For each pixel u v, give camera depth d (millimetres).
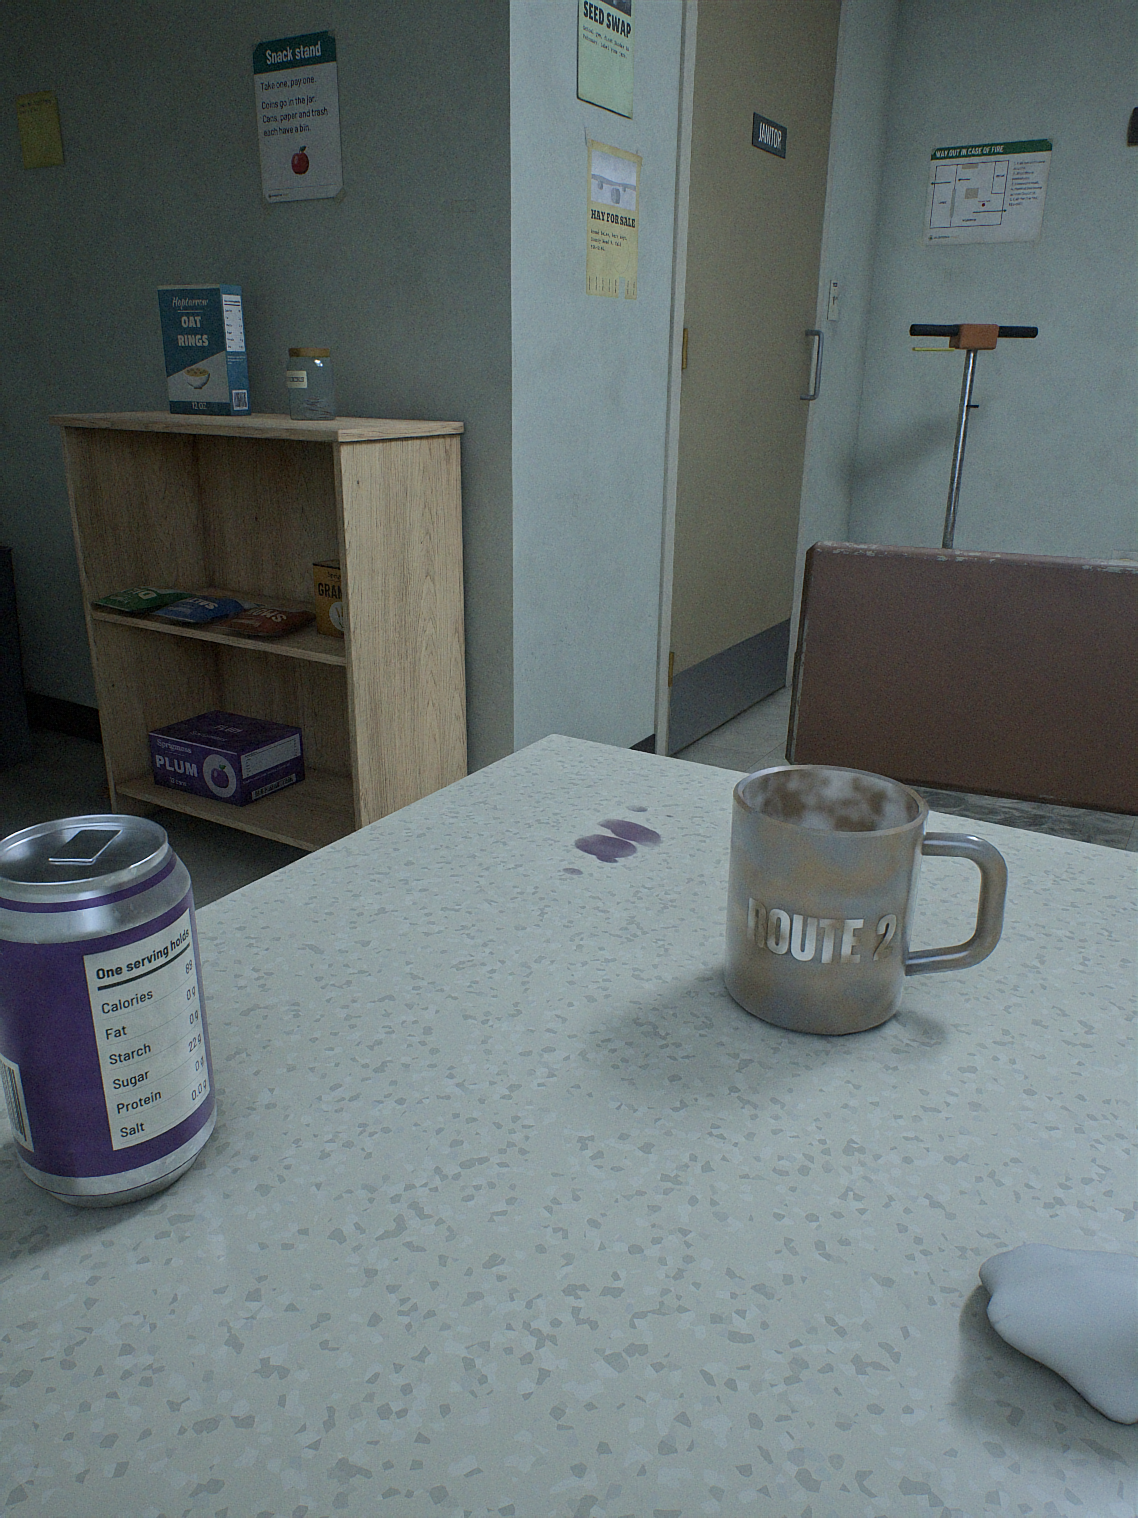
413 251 2107
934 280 3603
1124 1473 287
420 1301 337
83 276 2596
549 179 2058
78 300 2628
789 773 509
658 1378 313
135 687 2503
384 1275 347
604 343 2330
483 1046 463
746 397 2977
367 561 1989
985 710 1040
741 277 2813
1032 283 3460
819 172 3118
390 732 2135
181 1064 368
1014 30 3299
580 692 2519
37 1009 338
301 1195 380
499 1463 288
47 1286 341
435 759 2277
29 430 2861
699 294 2634
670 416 2621
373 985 508
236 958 529
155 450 2432
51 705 3150
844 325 3549
